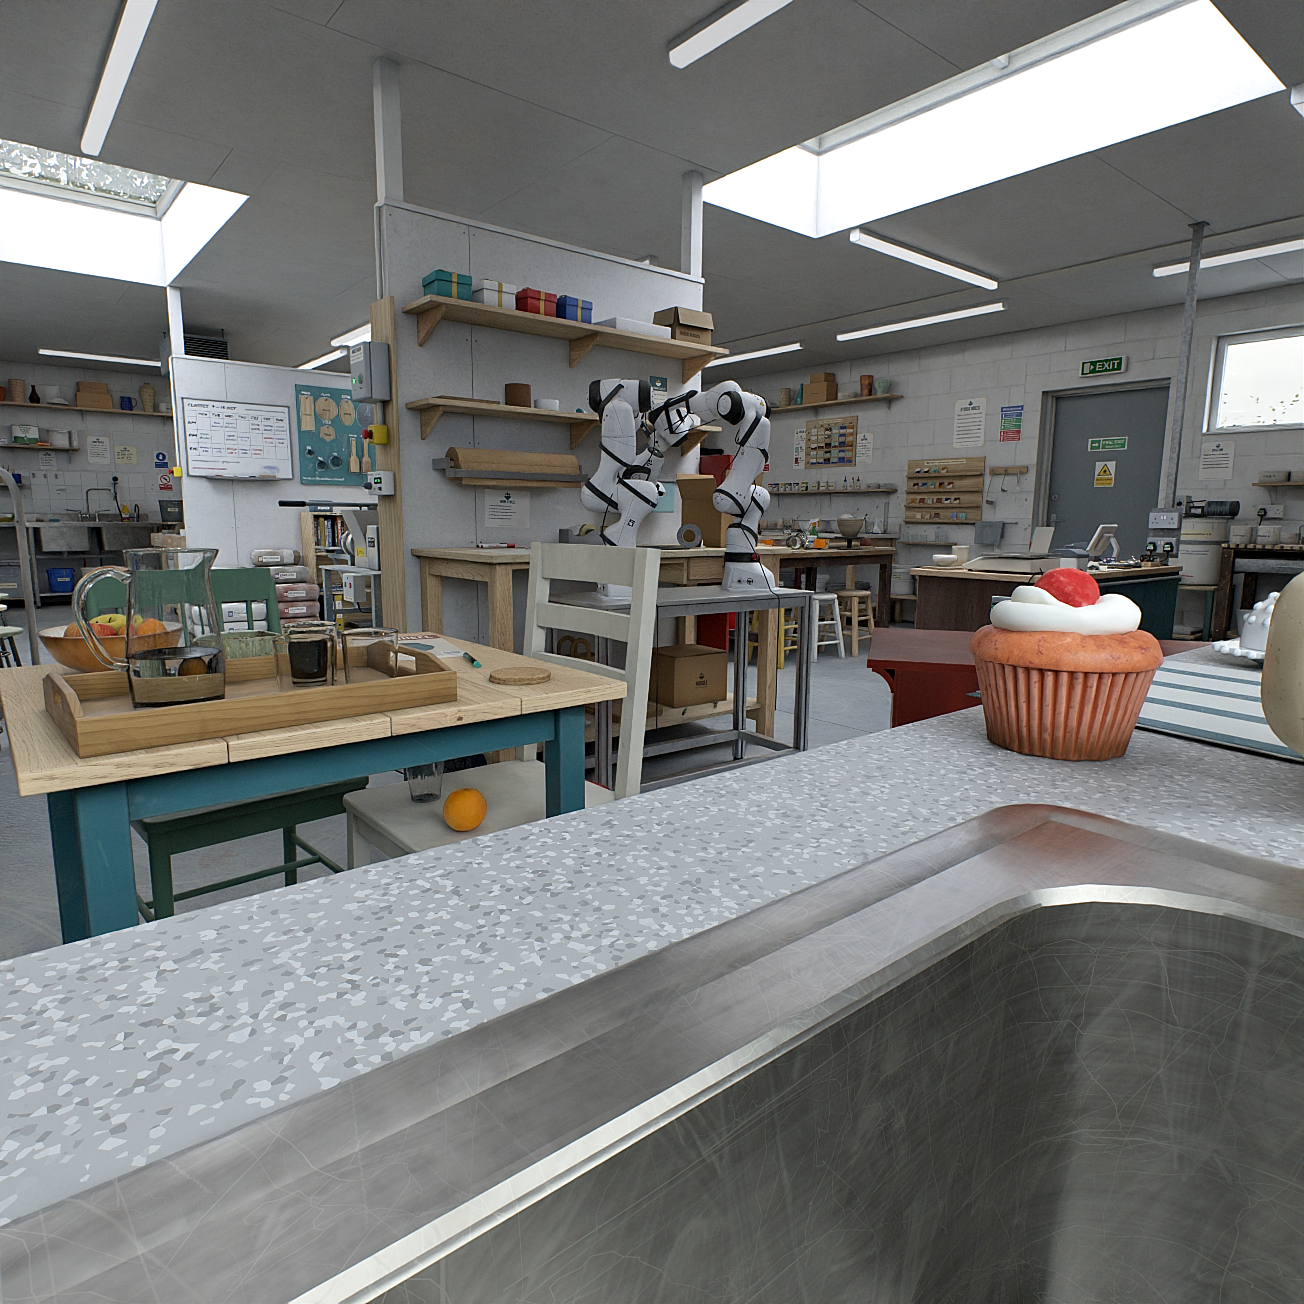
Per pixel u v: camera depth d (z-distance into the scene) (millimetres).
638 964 176
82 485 9324
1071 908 218
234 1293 103
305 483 6550
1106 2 2554
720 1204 146
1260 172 3788
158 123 3398
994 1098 209
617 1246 132
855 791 301
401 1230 112
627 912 208
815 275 5455
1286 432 5672
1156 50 3355
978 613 3931
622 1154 131
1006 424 7166
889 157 4323
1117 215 4337
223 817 1572
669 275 3794
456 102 3205
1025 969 213
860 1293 176
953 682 1814
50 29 2742
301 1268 106
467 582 3345
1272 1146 206
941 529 7743
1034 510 7086
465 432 3258
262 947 190
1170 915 216
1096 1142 222
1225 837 260
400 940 193
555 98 3169
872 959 182
